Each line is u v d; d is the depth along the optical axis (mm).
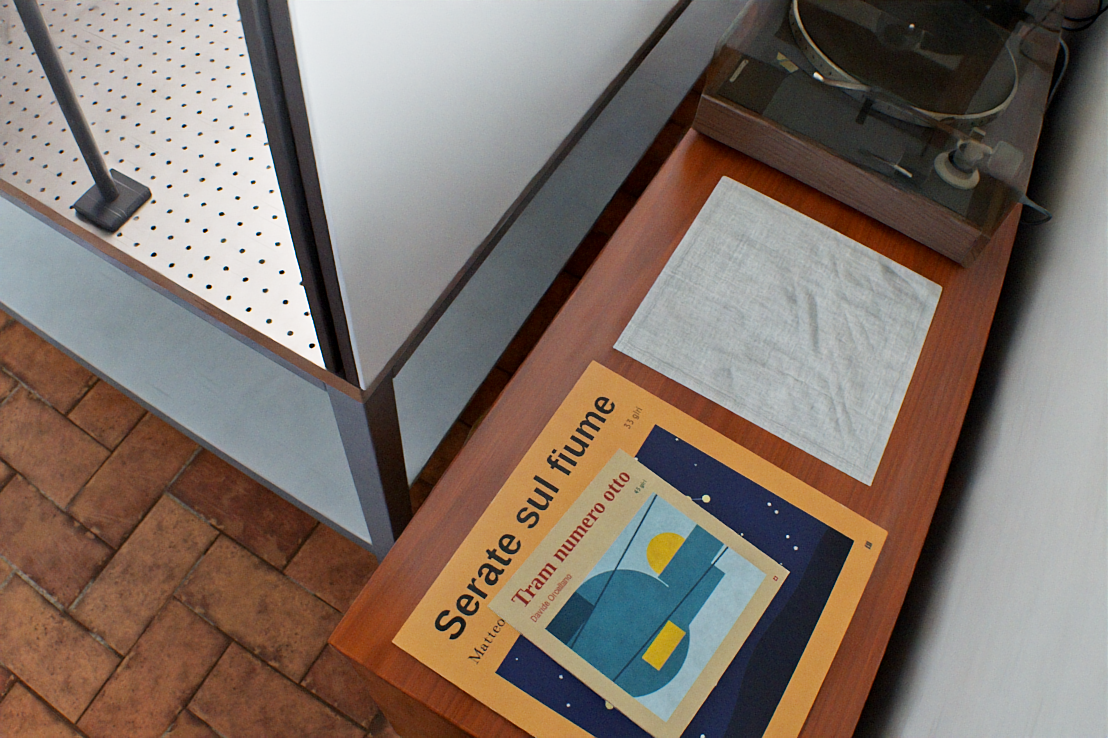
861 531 734
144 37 946
